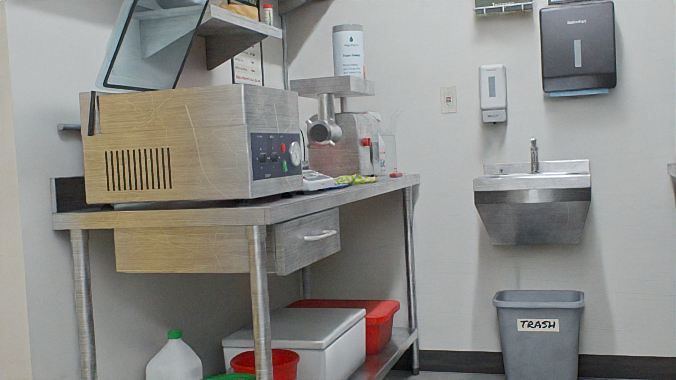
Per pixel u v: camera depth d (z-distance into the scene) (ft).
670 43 10.152
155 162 6.153
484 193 9.805
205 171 6.025
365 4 11.353
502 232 10.134
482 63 10.898
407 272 11.155
